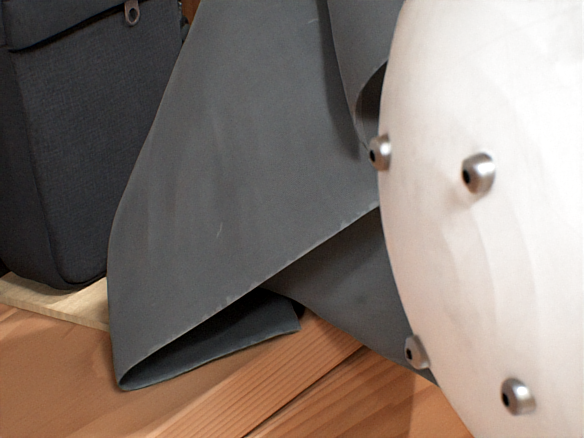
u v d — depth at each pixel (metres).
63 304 0.785
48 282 0.779
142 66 0.785
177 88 0.679
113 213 0.789
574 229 0.181
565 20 0.183
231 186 0.666
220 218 0.670
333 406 0.785
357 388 0.798
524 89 0.185
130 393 0.716
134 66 0.781
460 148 0.194
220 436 0.721
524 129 0.185
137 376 0.721
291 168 0.659
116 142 0.780
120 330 0.703
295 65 0.655
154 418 0.696
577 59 0.180
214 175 0.669
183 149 0.676
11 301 0.796
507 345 0.194
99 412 0.704
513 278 0.189
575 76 0.180
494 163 0.189
